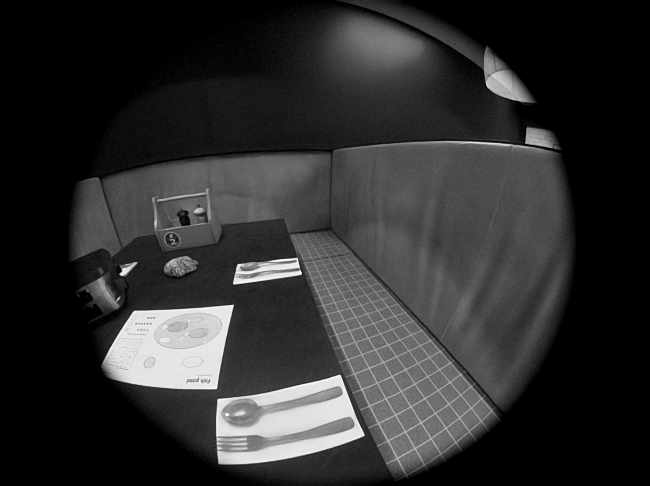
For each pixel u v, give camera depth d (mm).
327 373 278
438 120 1646
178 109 992
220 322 368
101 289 292
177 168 1086
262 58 1017
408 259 725
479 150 385
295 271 557
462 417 344
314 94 1246
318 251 1307
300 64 1112
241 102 1123
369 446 170
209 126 1124
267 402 226
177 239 666
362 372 532
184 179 1130
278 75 1109
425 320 665
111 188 938
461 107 1652
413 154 619
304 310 415
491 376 371
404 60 1277
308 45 1053
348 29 1047
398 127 1562
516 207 318
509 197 332
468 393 408
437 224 563
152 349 276
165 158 1002
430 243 601
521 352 295
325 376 273
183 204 1194
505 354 341
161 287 460
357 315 766
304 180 1416
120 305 344
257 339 338
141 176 1007
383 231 872
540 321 260
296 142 1372
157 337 305
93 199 801
